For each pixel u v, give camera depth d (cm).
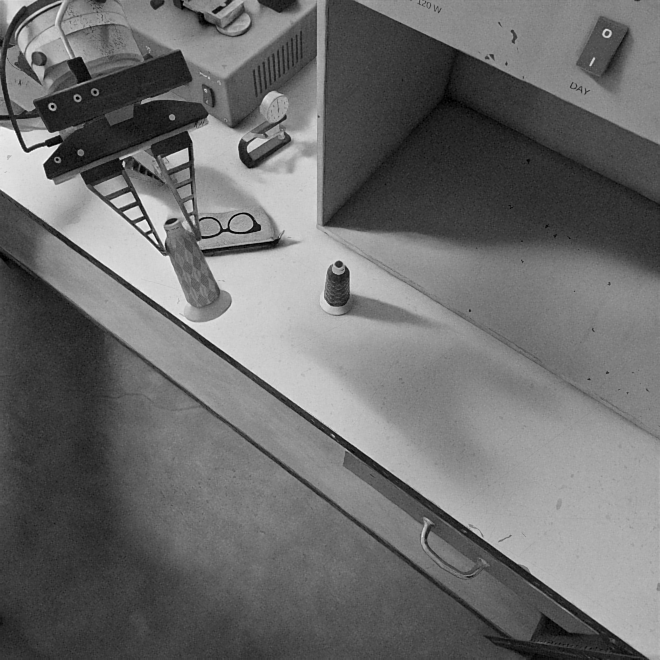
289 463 132.1
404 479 77.5
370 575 141.5
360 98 78.4
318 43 64.1
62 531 144.6
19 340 169.2
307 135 106.9
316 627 135.9
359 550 144.2
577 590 71.6
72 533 144.5
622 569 72.8
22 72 77.3
